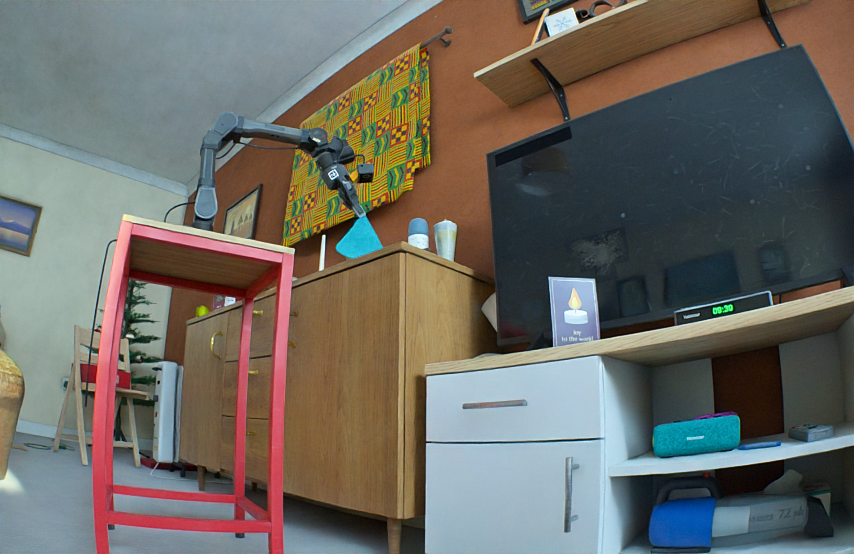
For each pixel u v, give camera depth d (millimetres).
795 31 838
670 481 708
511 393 867
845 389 625
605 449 726
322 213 2089
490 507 829
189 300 3343
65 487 1255
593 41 1204
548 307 1061
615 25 1124
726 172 806
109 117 2846
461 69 1804
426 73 1922
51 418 2702
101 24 1977
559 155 1126
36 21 1783
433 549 889
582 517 697
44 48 2017
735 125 798
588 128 1078
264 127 1271
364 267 1213
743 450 608
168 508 1337
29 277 2785
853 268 570
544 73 1347
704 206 834
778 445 544
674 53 1145
